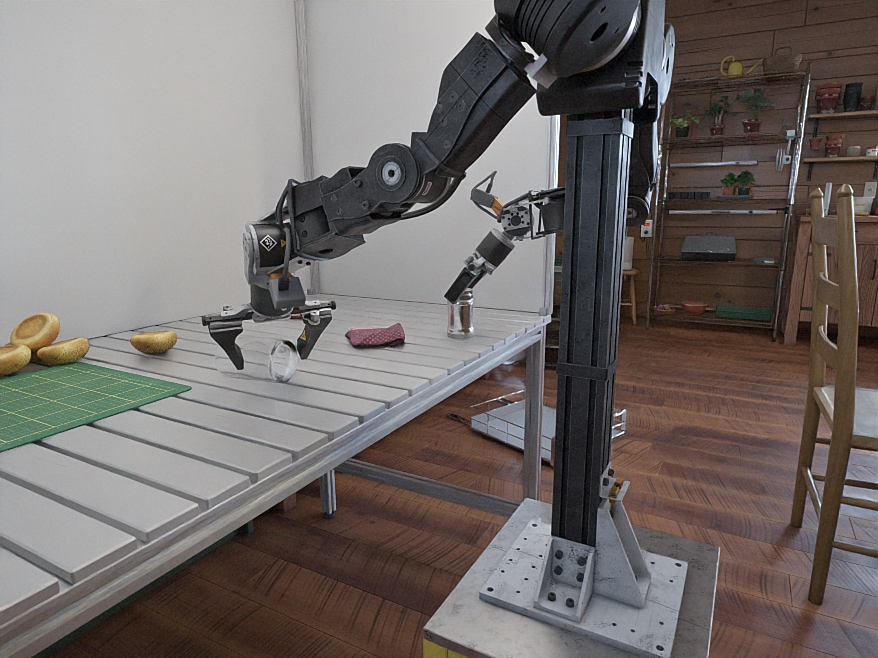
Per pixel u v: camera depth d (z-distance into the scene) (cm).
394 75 142.9
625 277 488.6
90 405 74.1
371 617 137.8
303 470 64.5
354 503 190.5
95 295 112.8
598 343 68.5
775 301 442.1
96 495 51.4
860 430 132.6
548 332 370.5
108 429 67.3
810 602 142.0
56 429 66.1
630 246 461.2
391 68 142.9
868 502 132.0
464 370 95.5
